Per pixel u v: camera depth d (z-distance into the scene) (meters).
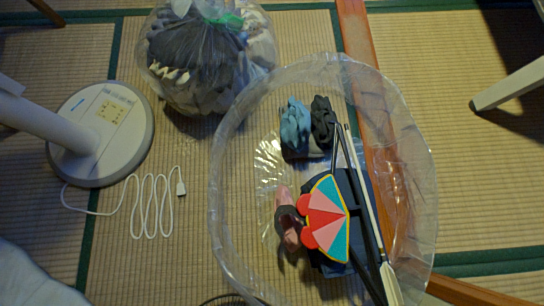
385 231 0.657
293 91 0.778
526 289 0.625
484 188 0.700
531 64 0.597
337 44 0.836
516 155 0.733
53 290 0.497
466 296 0.396
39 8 0.752
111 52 0.804
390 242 0.649
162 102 0.755
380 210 0.673
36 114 0.494
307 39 0.839
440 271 0.632
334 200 0.479
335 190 0.485
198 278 0.614
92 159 0.663
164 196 0.667
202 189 0.680
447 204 0.684
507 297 0.399
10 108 0.446
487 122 0.763
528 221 0.676
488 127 0.758
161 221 0.652
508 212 0.682
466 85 0.801
